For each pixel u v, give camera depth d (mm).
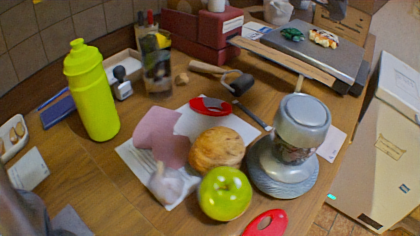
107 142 433
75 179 365
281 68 652
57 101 519
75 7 469
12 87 414
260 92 563
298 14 1081
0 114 398
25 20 366
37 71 468
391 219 933
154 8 687
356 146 932
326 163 414
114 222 318
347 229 1136
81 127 458
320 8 774
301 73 500
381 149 836
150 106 513
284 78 615
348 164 1012
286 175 341
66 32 487
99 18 550
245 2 1052
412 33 859
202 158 353
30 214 172
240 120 490
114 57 627
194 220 333
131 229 313
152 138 423
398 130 734
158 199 354
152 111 497
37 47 434
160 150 416
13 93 416
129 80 508
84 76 323
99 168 388
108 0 540
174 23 648
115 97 533
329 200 1225
